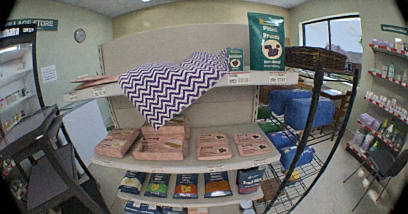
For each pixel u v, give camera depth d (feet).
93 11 5.278
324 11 4.533
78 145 3.510
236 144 1.805
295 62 1.276
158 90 1.055
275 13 8.296
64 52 3.829
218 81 1.087
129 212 1.730
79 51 5.047
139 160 1.521
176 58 1.928
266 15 1.049
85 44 5.467
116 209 2.454
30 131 0.559
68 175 1.072
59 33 3.078
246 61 1.985
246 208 2.198
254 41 1.114
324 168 1.438
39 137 0.698
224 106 2.249
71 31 3.955
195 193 1.989
